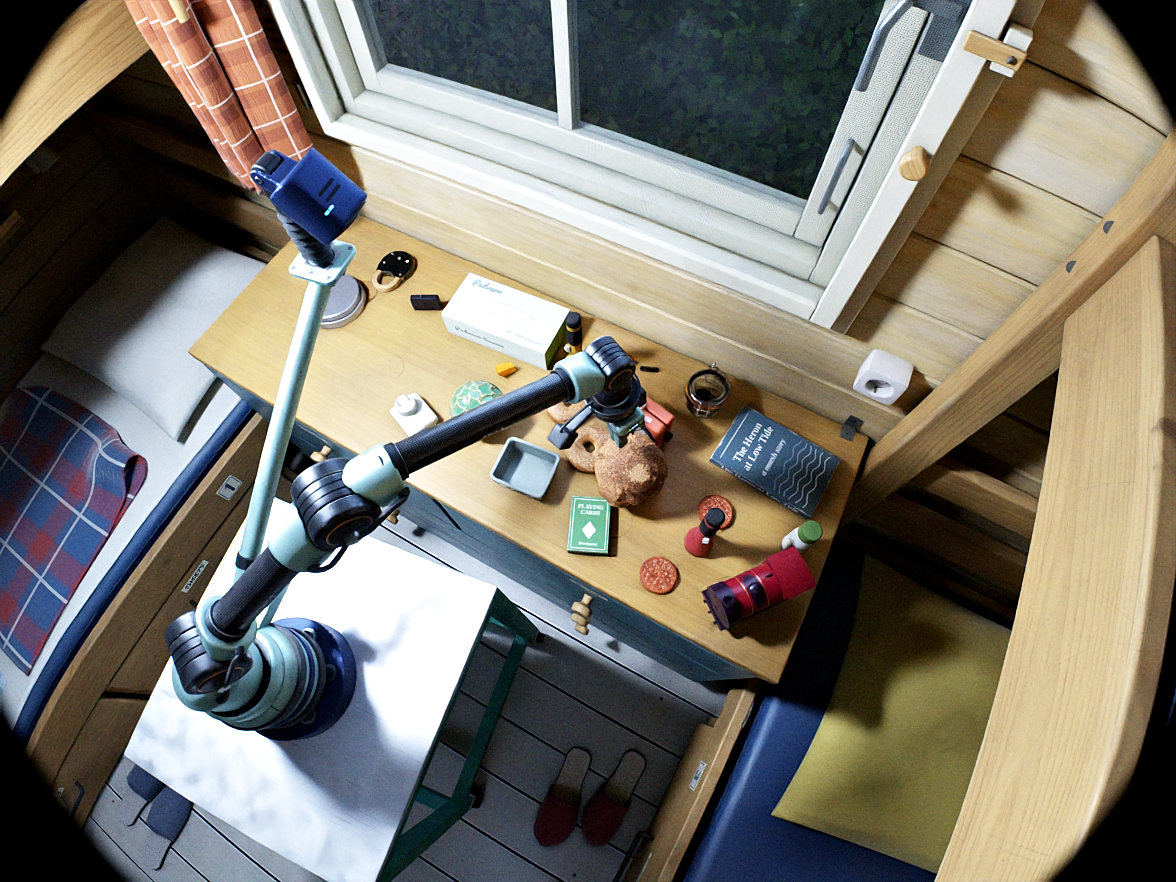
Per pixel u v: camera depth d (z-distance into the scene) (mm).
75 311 1437
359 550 911
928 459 856
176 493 1349
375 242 1230
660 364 1082
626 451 874
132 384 1360
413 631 855
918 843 909
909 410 906
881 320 784
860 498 1059
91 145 1488
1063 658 338
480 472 991
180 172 1512
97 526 1281
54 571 1227
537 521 951
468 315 1066
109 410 1443
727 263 807
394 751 781
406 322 1134
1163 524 308
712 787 1073
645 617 914
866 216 617
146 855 1287
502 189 892
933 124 494
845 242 713
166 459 1377
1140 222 422
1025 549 1053
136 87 1279
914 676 1020
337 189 520
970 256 636
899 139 568
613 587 902
